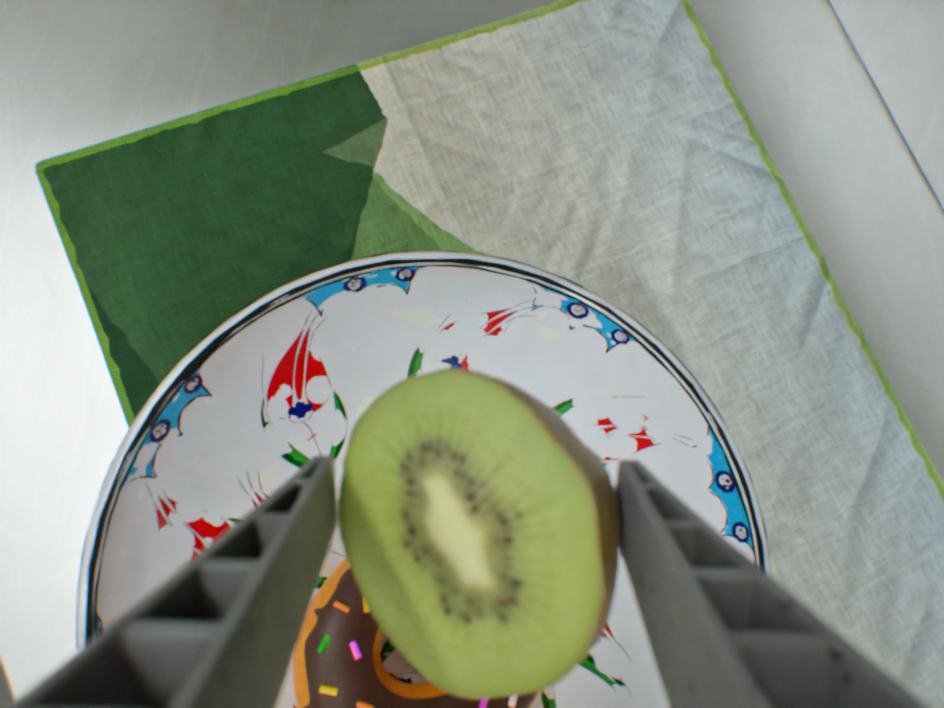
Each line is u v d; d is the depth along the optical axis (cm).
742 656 7.6
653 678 28.4
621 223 37.2
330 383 29.6
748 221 38.1
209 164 34.8
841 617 34.7
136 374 32.5
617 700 28.6
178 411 25.7
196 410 26.3
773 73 40.3
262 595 9.1
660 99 38.9
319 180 35.4
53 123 34.3
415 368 30.6
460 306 29.0
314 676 25.4
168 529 26.4
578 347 29.4
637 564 11.7
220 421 27.3
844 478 36.1
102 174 34.0
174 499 26.5
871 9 39.3
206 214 34.3
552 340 29.6
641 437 29.8
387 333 29.3
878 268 38.8
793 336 37.2
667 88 39.1
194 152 34.8
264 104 35.8
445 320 29.5
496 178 36.7
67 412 31.9
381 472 13.3
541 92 38.0
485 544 12.1
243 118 35.5
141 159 34.4
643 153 38.1
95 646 7.7
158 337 32.9
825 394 36.8
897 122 40.5
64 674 7.3
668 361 27.5
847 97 40.6
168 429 25.6
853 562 35.3
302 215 35.0
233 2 36.8
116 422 32.1
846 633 34.6
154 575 25.8
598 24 39.3
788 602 8.7
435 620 12.6
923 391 37.7
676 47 39.7
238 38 36.4
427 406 12.7
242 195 34.7
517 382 30.9
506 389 11.9
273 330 26.9
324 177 35.5
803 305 37.6
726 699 7.5
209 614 9.7
